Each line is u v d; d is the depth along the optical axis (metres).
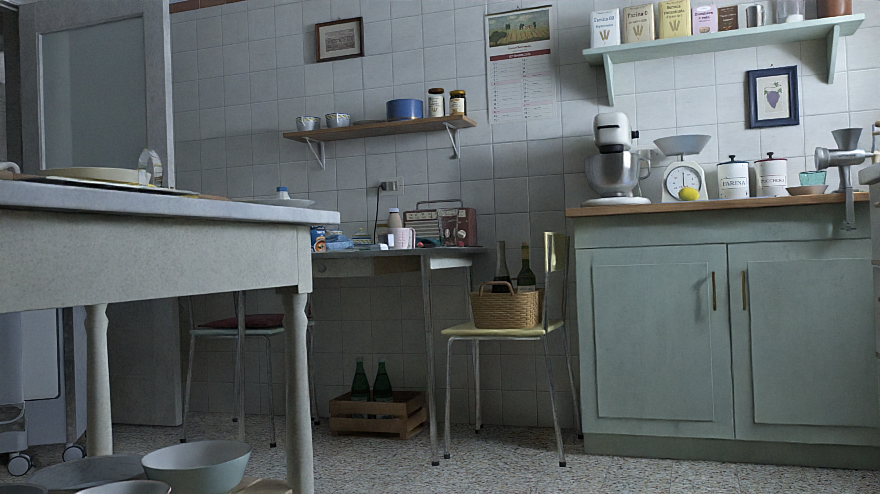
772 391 2.337
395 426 2.874
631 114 2.878
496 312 2.558
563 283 2.786
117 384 3.344
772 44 2.698
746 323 2.367
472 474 2.388
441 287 3.145
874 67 2.596
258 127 3.456
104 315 1.766
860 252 2.258
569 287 2.960
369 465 2.535
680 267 2.432
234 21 3.502
